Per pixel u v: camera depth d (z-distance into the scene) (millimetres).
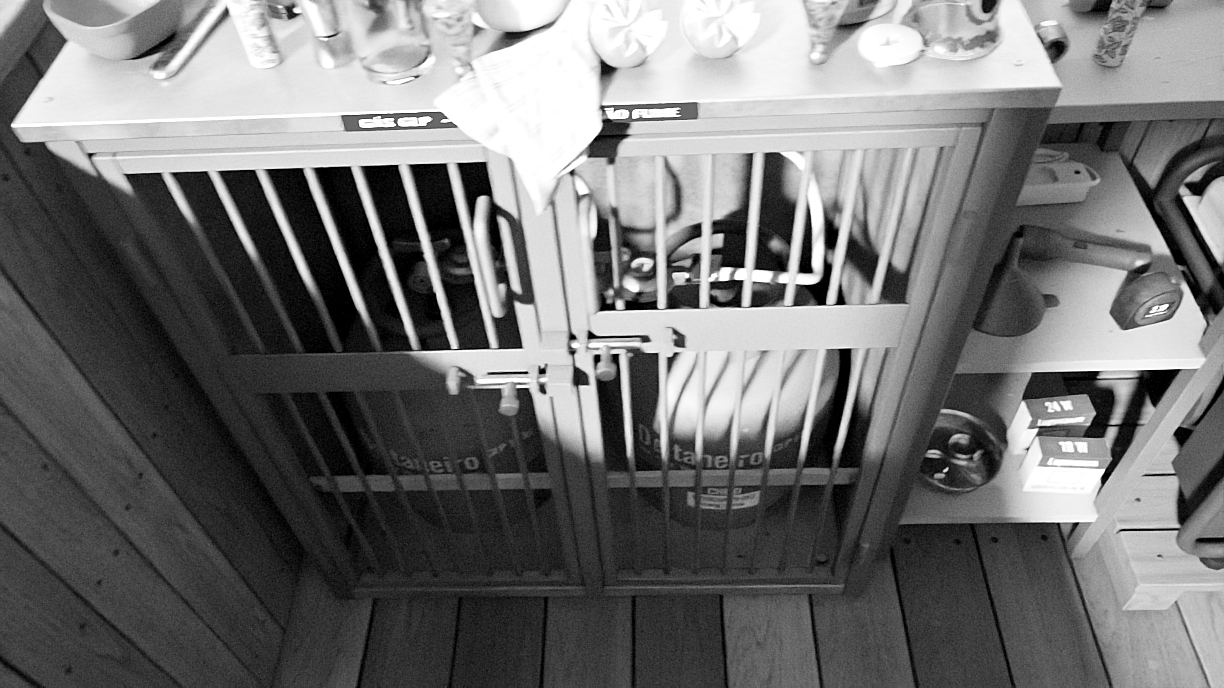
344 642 1518
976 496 1467
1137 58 907
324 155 850
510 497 1487
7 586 881
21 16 891
